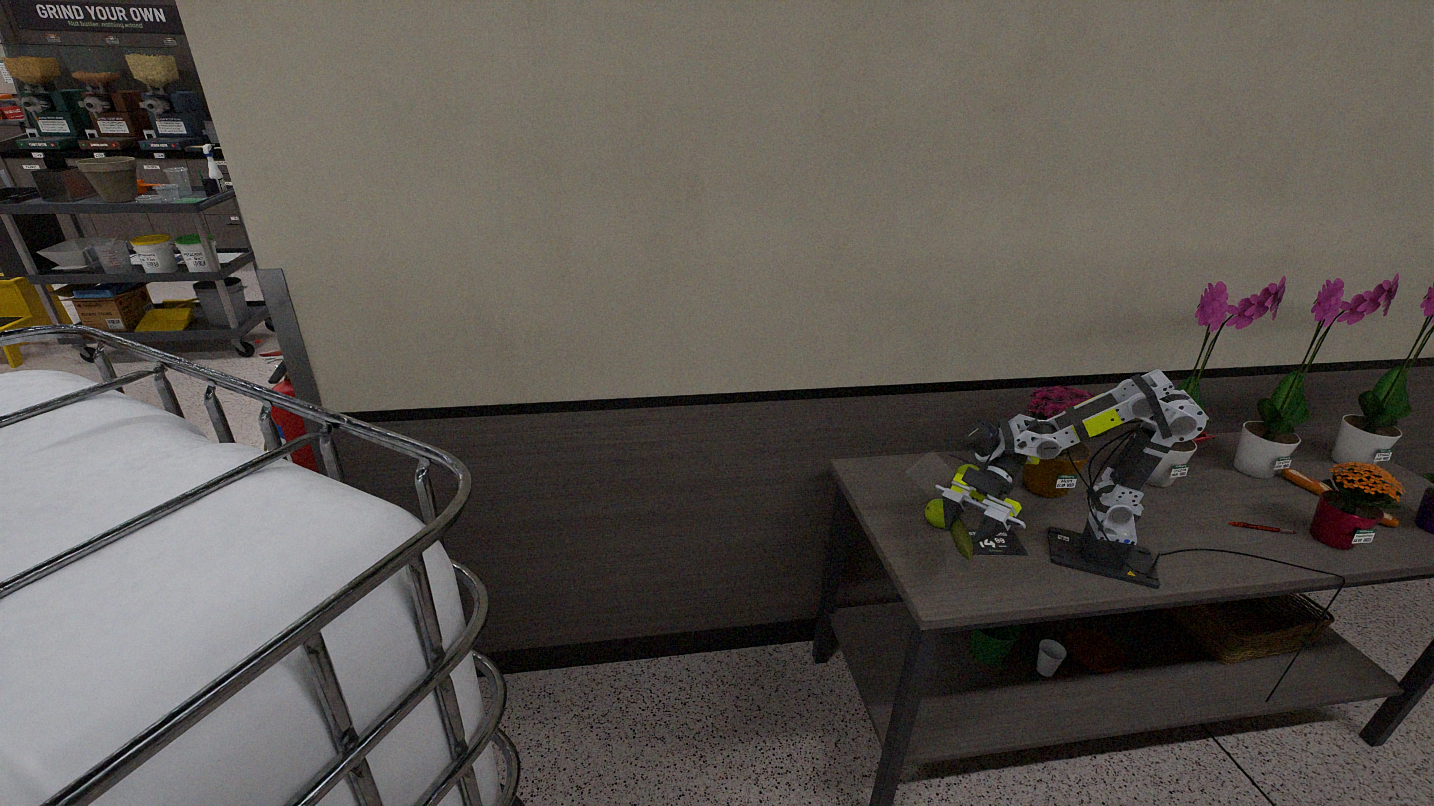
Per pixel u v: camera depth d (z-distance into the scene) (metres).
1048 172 1.538
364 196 1.334
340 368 1.497
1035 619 1.388
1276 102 1.544
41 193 3.591
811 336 1.646
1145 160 1.562
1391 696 1.835
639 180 1.403
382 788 0.903
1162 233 1.663
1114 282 1.710
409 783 0.952
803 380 1.704
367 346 1.482
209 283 4.031
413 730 0.933
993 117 1.457
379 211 1.352
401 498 1.681
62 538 0.842
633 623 2.020
